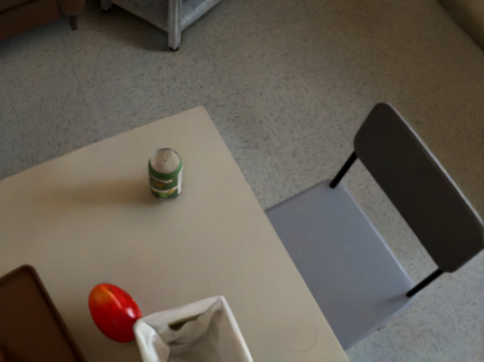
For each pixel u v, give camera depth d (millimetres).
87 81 2083
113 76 2109
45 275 919
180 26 2096
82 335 872
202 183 1056
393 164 1178
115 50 2184
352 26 2429
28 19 1968
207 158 1086
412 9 2578
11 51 2136
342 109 2147
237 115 2070
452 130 2171
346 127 2102
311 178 1960
